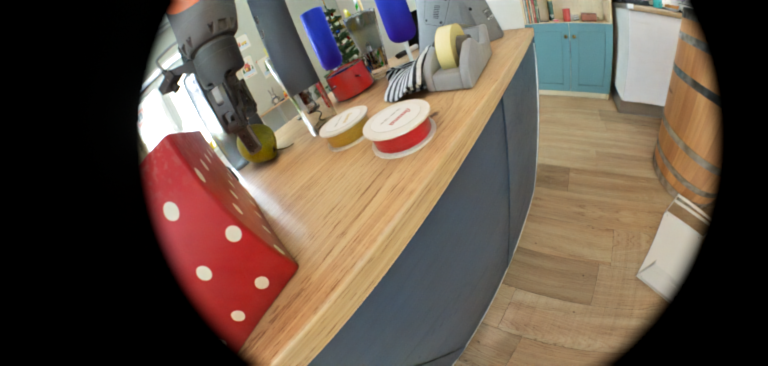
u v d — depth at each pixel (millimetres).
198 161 55
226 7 125
